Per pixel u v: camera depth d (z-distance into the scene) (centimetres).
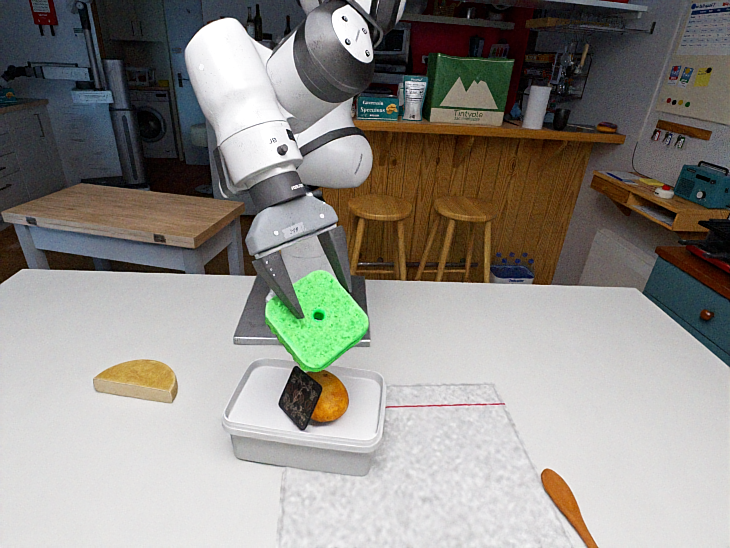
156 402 68.8
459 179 255.9
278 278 47.3
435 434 66.1
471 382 77.8
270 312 50.0
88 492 54.3
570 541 52.1
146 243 170.0
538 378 79.8
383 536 51.5
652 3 206.7
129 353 79.1
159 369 71.9
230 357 79.9
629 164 224.3
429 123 215.9
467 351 85.9
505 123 235.0
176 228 167.0
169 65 495.8
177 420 65.9
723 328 129.5
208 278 105.9
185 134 514.6
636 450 65.8
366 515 53.8
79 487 54.8
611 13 230.5
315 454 57.0
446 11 343.6
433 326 93.1
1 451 58.6
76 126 384.9
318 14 44.8
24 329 83.3
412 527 52.7
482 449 64.0
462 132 216.7
